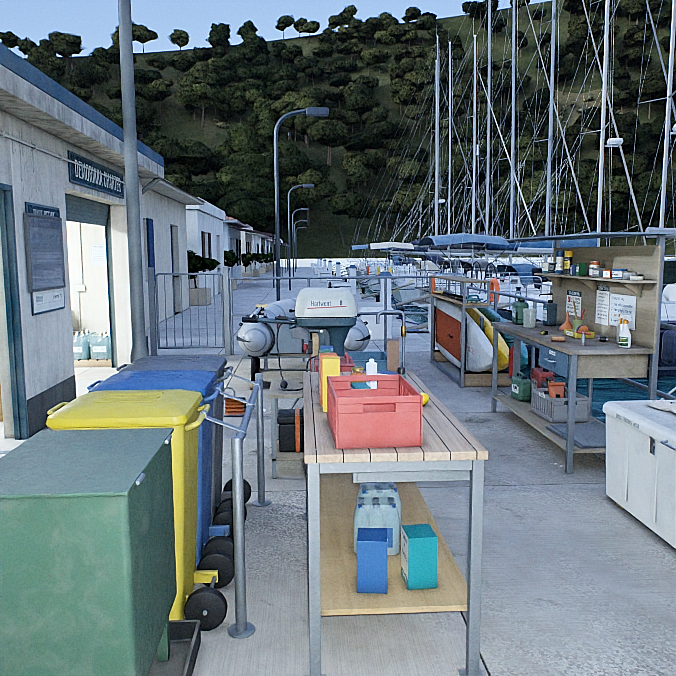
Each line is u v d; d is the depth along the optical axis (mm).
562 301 5839
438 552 2698
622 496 3722
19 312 5201
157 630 2083
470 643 2269
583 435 4711
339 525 2971
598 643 2501
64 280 6096
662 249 4267
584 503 3899
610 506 3851
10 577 1746
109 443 2167
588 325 5315
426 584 2405
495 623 2639
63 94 5399
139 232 3818
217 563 2900
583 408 5145
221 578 2910
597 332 5155
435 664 2377
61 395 6072
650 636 2545
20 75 4568
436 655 2431
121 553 1755
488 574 3042
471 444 2252
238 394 6981
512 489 4135
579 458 4753
